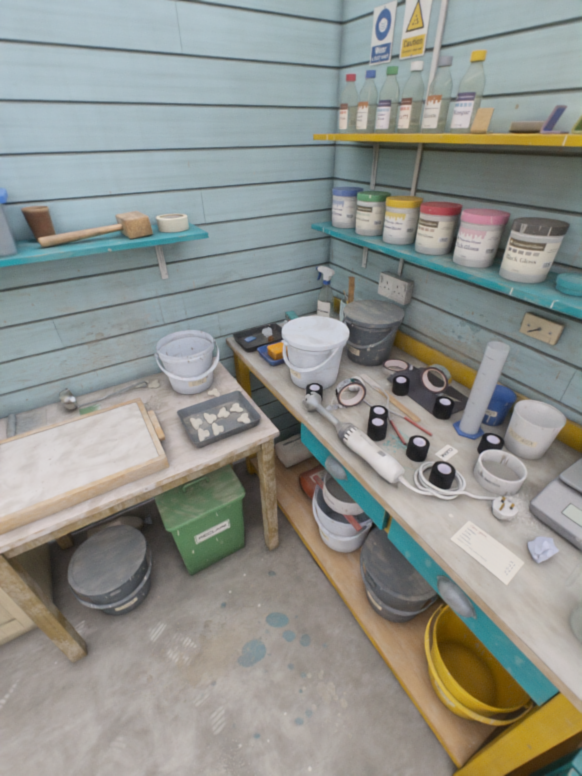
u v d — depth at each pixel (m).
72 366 1.376
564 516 0.803
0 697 1.259
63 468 1.076
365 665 1.326
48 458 1.110
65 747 1.155
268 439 1.255
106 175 1.145
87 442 1.166
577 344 0.959
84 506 1.015
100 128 1.083
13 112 0.974
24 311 1.209
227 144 1.281
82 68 1.001
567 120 0.836
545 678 0.661
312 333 1.209
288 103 1.320
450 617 1.184
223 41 1.134
